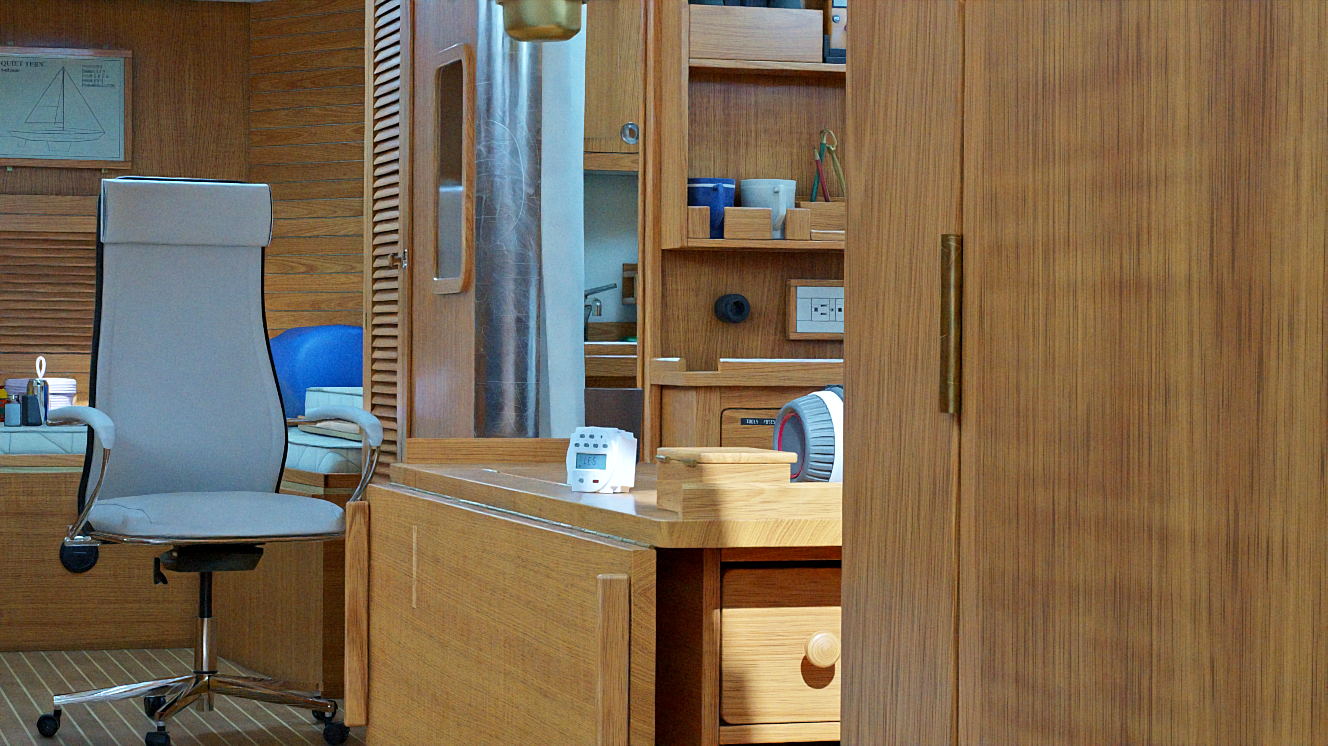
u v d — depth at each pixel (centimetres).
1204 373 55.7
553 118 545.6
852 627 73.9
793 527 233.1
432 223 592.7
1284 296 52.7
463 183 566.1
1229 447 54.7
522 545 263.0
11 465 818.2
